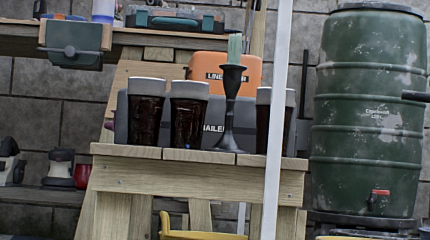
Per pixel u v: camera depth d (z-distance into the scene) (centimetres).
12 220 395.3
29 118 397.4
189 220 314.4
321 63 364.3
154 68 303.3
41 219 395.1
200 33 304.9
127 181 181.8
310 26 397.7
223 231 394.1
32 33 303.2
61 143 396.7
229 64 188.0
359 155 347.7
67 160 314.6
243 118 213.9
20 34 303.3
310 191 394.4
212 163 179.8
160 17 300.7
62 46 291.5
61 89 397.8
